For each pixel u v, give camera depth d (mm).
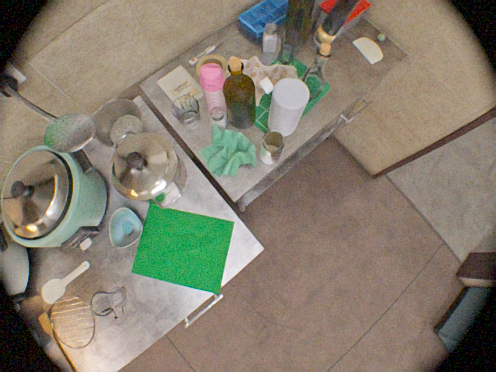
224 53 838
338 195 1573
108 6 529
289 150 746
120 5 549
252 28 825
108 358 614
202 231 711
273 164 734
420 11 692
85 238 633
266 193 1574
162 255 693
